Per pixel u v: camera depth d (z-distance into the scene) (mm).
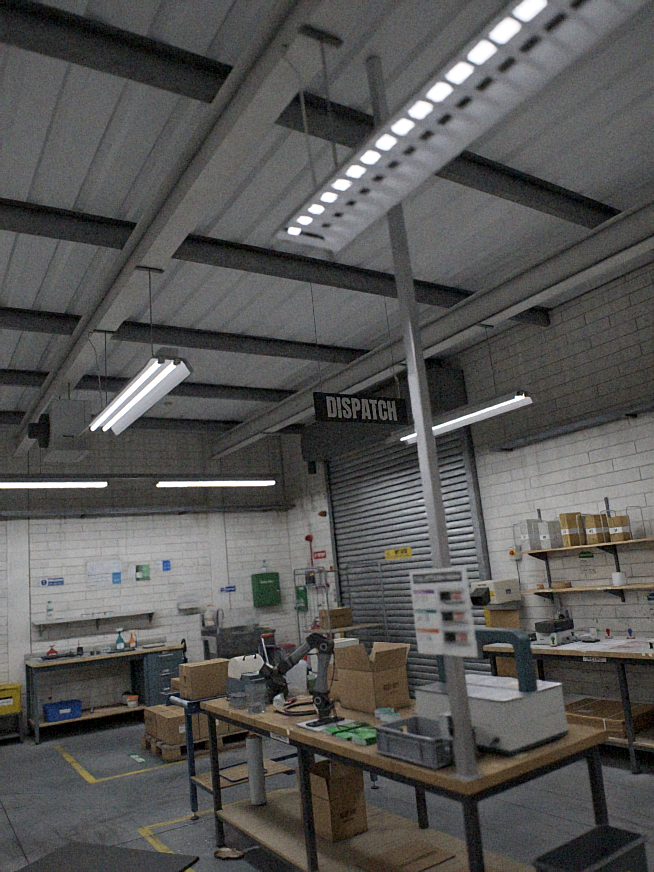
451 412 5333
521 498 6225
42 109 2873
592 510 5557
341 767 3640
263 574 9471
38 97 2797
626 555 5268
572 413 5763
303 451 8936
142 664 7990
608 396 5460
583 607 5595
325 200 1969
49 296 4751
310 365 6971
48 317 5032
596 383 5563
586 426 5533
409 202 3985
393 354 6067
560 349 5891
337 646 4960
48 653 7546
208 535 9328
